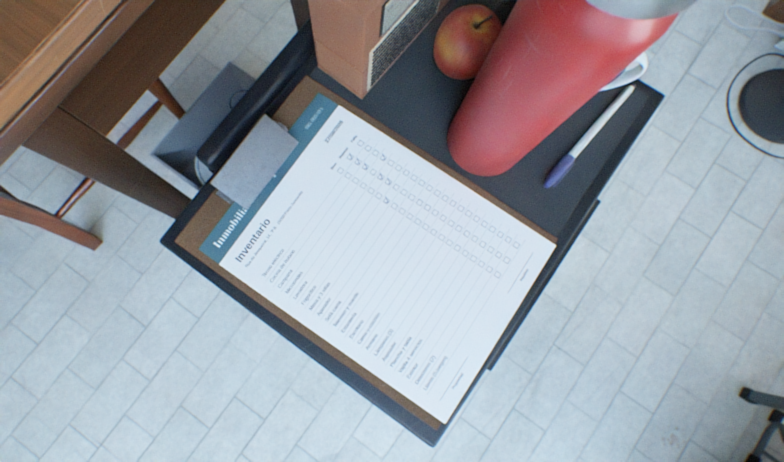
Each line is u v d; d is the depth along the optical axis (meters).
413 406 0.351
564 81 0.222
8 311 0.976
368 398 0.358
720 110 1.064
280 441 0.932
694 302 0.985
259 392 0.949
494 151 0.326
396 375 0.354
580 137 0.394
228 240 0.372
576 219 0.384
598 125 0.386
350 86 0.386
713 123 1.058
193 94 1.067
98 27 0.290
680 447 0.933
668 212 1.020
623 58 0.201
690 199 1.026
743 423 0.942
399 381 0.353
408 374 0.354
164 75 1.075
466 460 0.927
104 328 0.971
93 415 0.940
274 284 0.366
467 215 0.377
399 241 0.373
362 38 0.304
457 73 0.371
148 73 0.387
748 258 1.003
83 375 0.954
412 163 0.384
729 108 1.065
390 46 0.355
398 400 0.351
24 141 0.294
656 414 0.944
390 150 0.386
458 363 0.356
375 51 0.332
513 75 0.242
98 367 0.956
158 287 0.986
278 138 0.380
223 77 0.927
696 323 0.977
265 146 0.376
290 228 0.374
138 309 0.978
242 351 0.963
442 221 0.376
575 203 0.383
